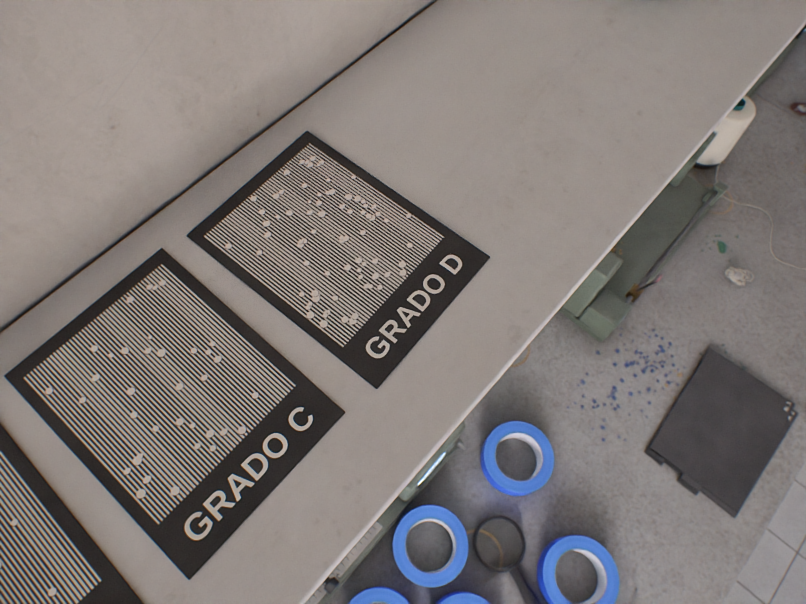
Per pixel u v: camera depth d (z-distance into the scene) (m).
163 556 0.305
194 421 0.334
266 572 0.303
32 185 0.311
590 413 1.008
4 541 0.304
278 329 0.361
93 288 0.369
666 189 1.190
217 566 0.304
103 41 0.290
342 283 0.374
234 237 0.386
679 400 1.016
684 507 0.946
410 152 0.422
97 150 0.329
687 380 1.038
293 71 0.414
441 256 0.384
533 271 0.383
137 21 0.298
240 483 0.320
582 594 0.888
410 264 0.381
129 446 0.327
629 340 1.068
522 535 0.908
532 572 0.899
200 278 0.374
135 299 0.365
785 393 1.033
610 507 0.943
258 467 0.324
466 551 0.874
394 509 0.906
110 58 0.299
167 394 0.340
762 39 0.482
